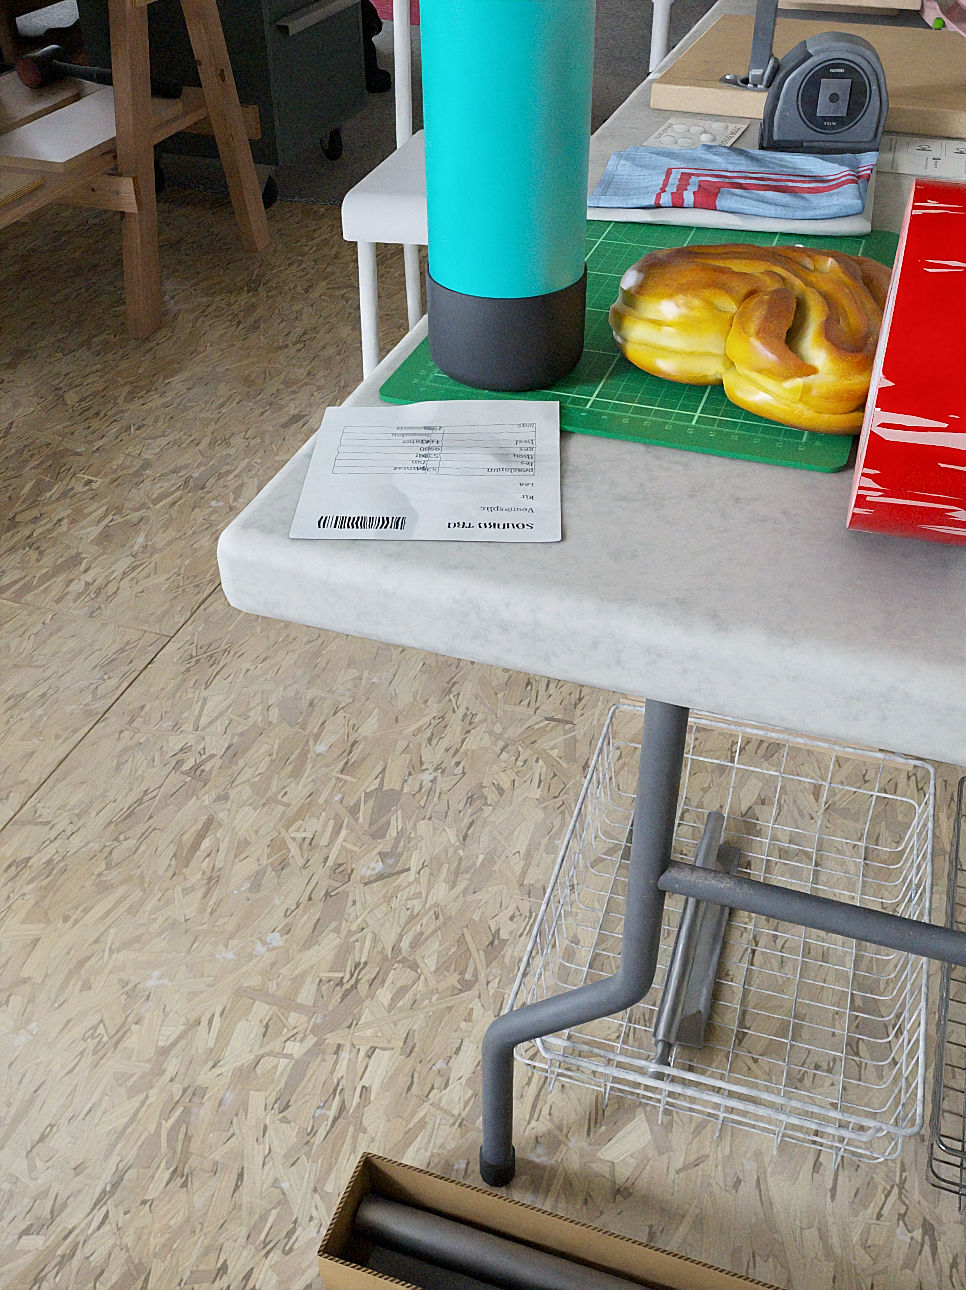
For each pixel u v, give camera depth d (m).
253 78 2.716
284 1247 1.022
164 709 1.548
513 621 0.478
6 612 1.708
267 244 2.771
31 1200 1.054
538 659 0.485
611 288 0.694
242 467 2.013
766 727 1.484
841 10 1.246
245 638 1.660
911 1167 1.073
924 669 0.438
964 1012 1.196
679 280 0.582
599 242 0.749
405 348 0.642
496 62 0.498
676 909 1.292
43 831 1.387
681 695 0.472
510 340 0.570
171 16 2.695
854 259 0.613
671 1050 1.139
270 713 1.541
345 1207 0.986
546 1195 1.055
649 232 0.761
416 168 1.797
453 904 1.303
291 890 1.319
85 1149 1.090
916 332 0.414
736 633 0.455
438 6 0.497
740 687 0.461
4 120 2.371
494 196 0.531
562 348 0.583
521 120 0.512
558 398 0.591
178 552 1.821
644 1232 1.030
